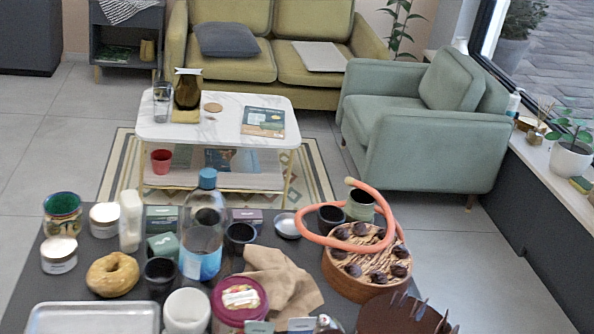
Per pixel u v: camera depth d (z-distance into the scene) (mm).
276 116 2675
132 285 1132
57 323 1042
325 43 3645
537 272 2466
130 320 1068
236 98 2812
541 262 2399
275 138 2491
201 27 3337
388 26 4042
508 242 2650
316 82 3266
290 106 2802
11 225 2359
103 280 1098
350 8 3692
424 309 1108
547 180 2373
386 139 2539
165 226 1298
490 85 2654
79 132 3097
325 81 3268
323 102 3368
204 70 3169
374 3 3956
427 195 2939
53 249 1151
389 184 2652
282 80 3257
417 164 2618
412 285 1250
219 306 995
